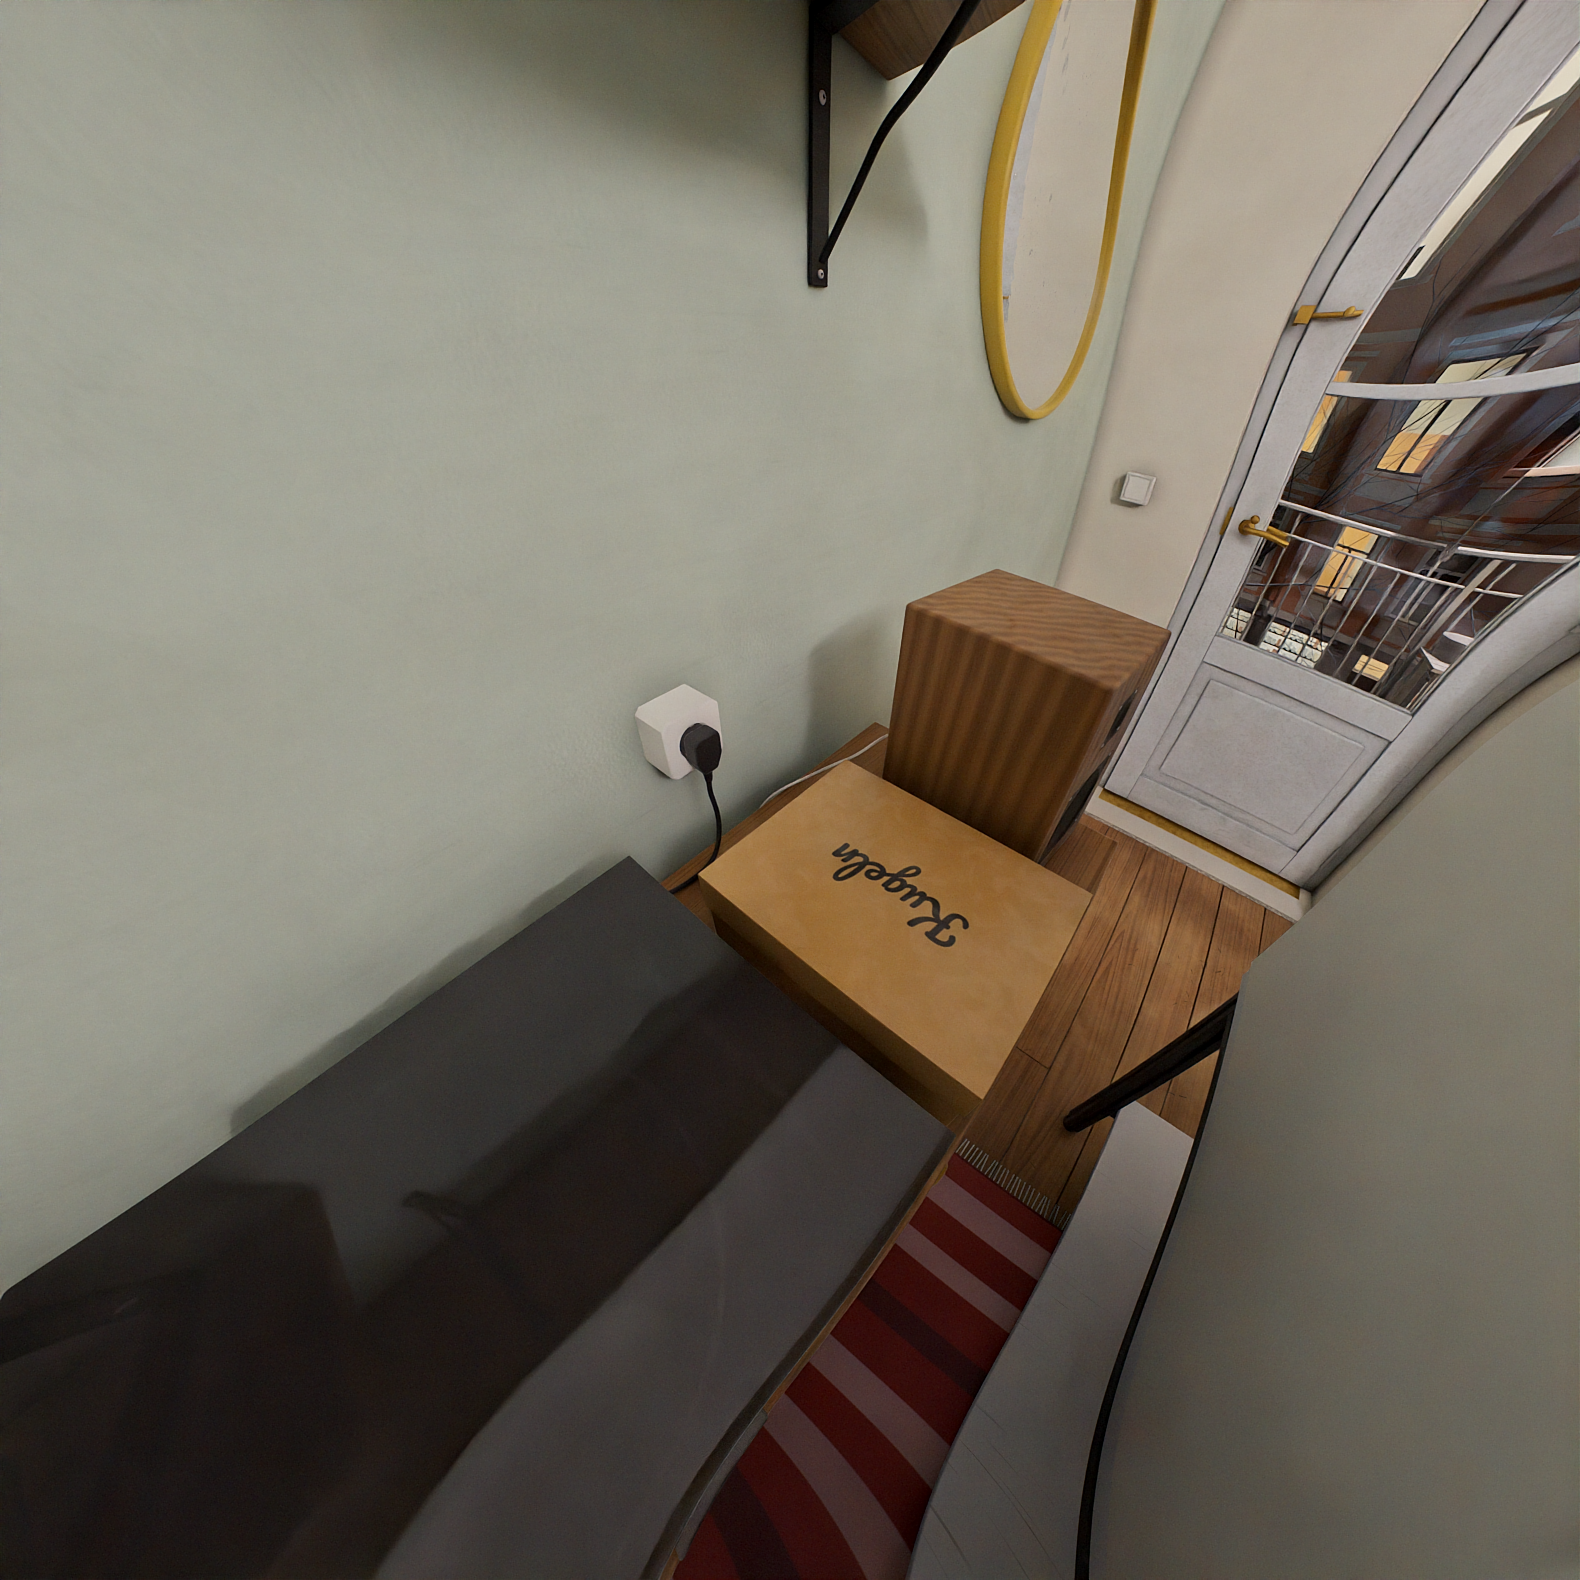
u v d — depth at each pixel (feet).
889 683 2.954
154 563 0.630
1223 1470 0.762
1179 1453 0.833
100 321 0.526
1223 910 4.862
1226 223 2.567
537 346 0.917
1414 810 1.286
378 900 1.210
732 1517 1.959
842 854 1.496
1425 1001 0.914
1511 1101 0.685
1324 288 2.751
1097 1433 1.071
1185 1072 3.678
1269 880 5.121
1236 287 2.695
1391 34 2.113
